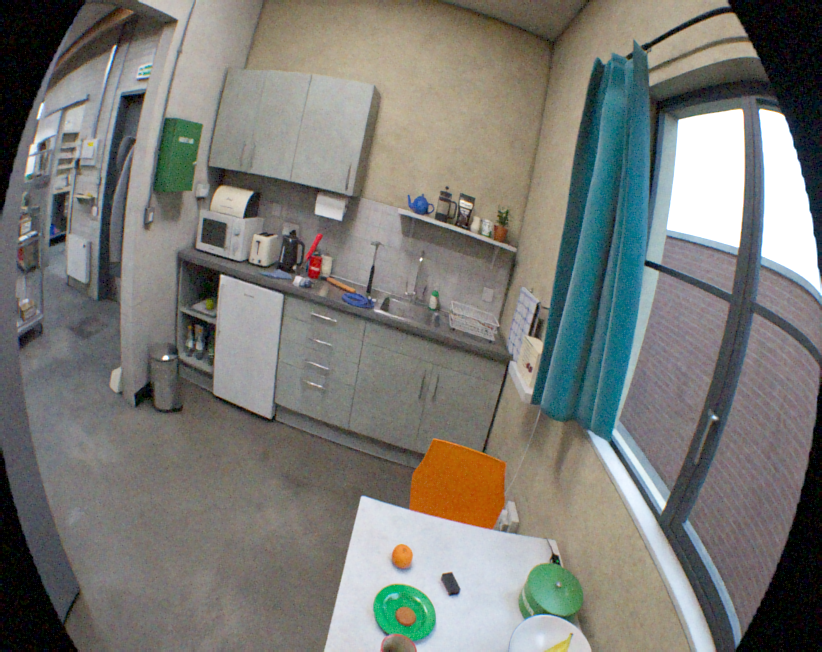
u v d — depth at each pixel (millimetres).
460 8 2546
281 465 2412
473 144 2806
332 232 3021
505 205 2891
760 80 370
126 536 1356
